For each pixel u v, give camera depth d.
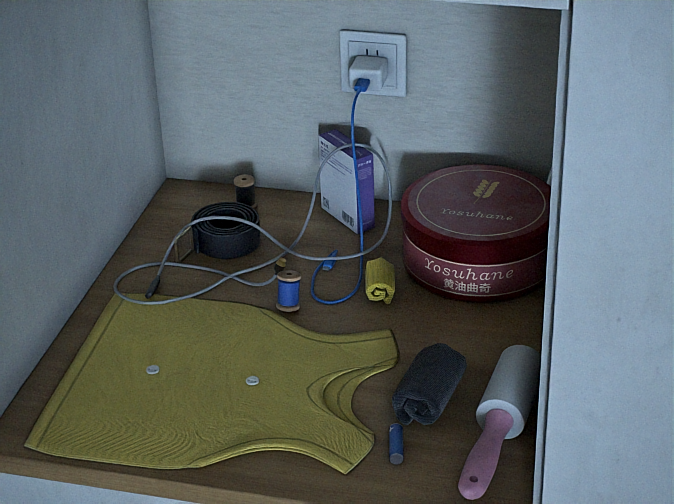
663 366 1.237
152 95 1.899
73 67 1.643
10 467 1.503
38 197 1.589
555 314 1.236
